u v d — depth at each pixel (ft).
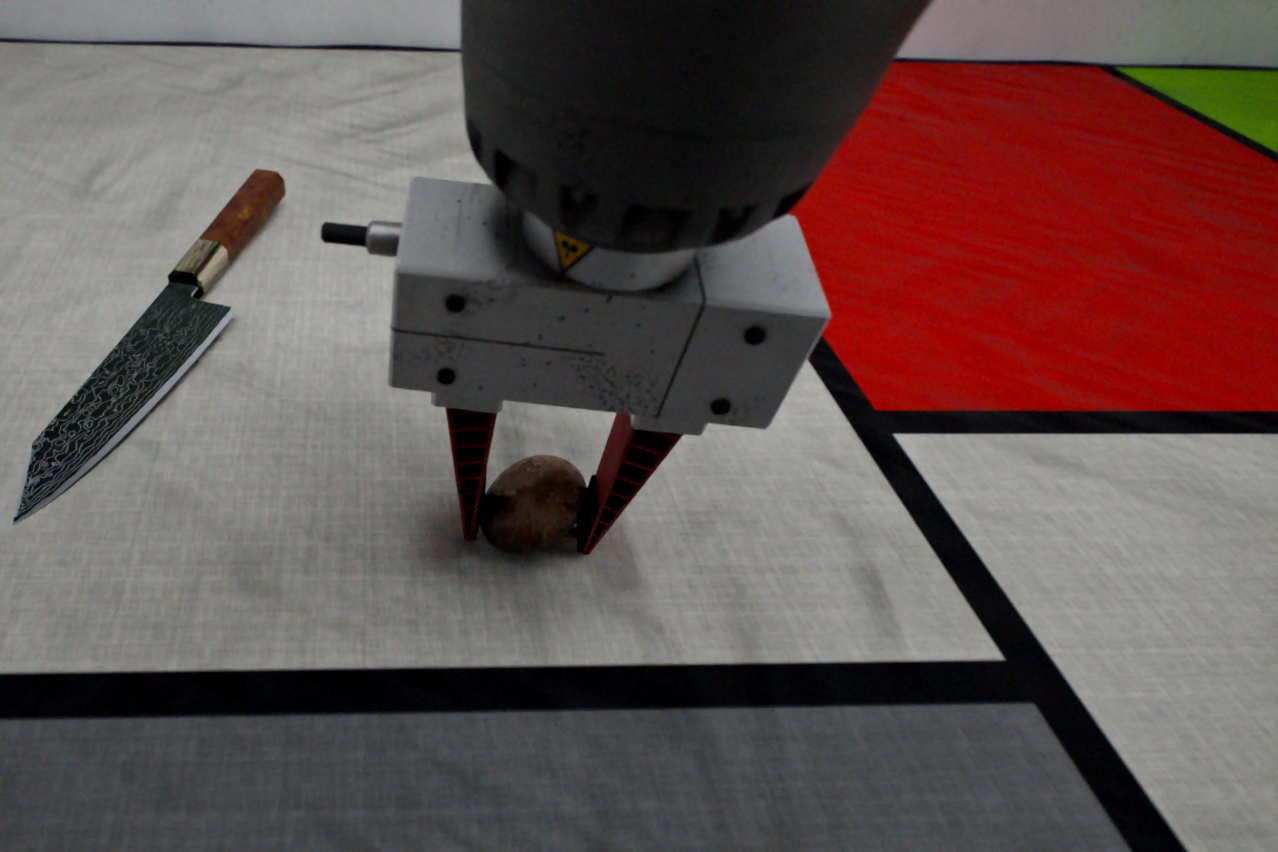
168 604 1.126
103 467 1.314
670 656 1.091
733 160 0.606
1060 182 2.218
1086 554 1.246
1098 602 1.180
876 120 2.500
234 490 1.286
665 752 0.993
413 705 1.027
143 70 2.609
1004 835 0.933
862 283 1.802
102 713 1.006
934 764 0.992
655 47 0.547
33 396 1.435
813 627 1.133
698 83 0.559
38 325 1.589
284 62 2.704
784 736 1.013
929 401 1.506
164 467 1.318
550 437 1.401
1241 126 2.563
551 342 0.851
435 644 1.093
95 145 2.191
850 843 0.921
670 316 0.811
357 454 1.355
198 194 2.006
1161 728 1.037
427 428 1.407
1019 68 2.902
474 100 0.691
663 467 1.356
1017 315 1.728
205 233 1.723
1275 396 1.551
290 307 1.662
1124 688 1.078
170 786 0.943
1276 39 2.944
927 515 1.295
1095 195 2.165
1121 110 2.631
